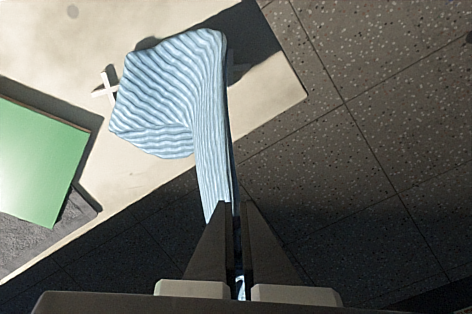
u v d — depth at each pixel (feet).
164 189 3.875
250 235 0.336
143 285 4.439
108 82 0.943
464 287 4.028
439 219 3.830
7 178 1.055
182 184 3.838
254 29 0.891
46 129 0.984
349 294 4.293
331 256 4.096
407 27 3.122
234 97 0.960
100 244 4.224
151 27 0.901
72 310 0.222
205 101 0.743
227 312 0.204
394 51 3.200
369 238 3.971
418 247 3.980
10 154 1.022
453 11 3.061
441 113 3.394
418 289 4.201
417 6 3.058
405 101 3.365
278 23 3.153
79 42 0.926
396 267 4.100
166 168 1.057
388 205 3.798
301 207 3.867
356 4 3.070
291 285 0.280
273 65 0.923
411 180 3.673
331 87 3.348
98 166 1.067
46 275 4.461
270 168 3.704
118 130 0.955
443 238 3.917
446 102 3.353
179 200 3.921
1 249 1.193
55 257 4.339
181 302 0.214
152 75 0.912
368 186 3.725
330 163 3.646
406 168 3.624
